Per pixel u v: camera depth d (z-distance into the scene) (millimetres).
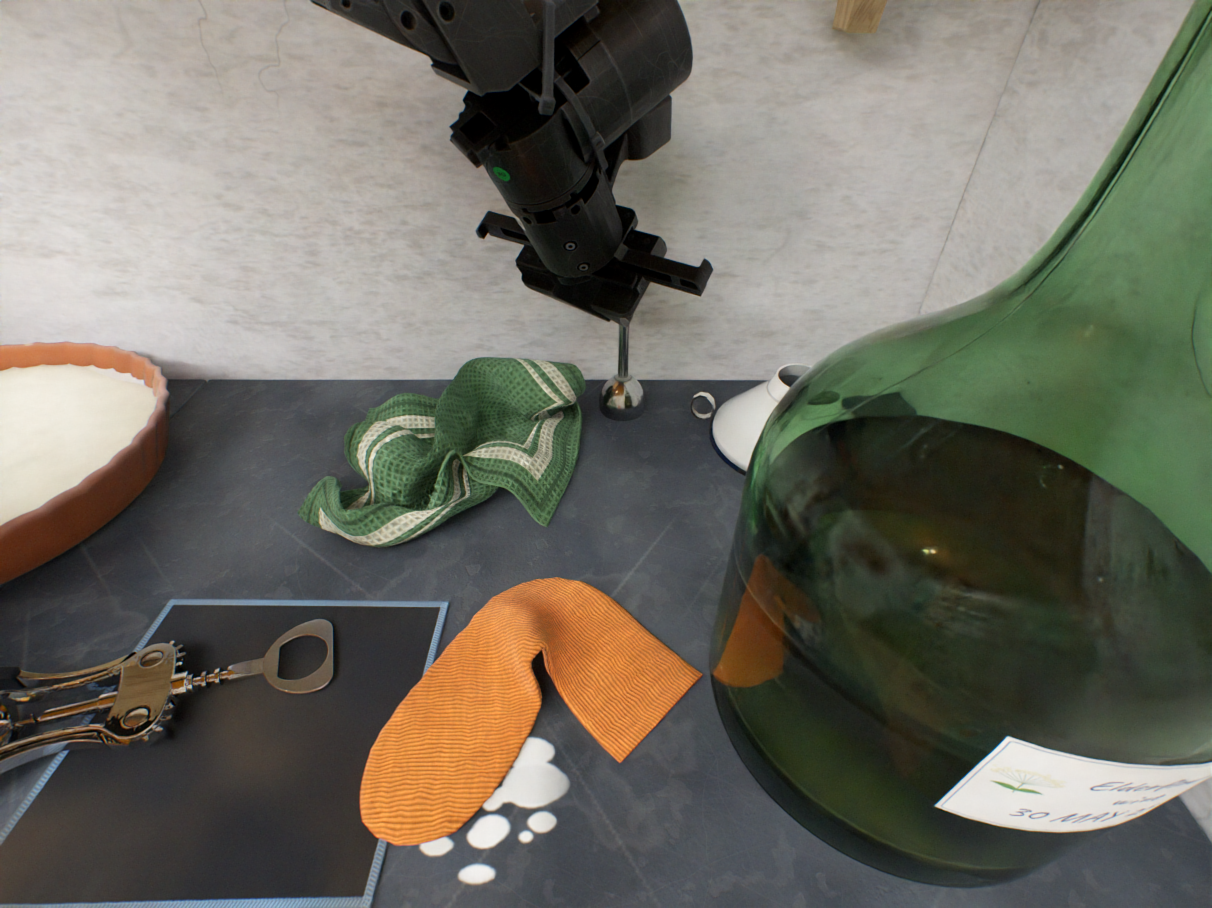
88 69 394
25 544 352
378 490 394
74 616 348
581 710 304
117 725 279
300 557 386
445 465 394
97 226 461
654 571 384
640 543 402
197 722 297
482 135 285
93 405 451
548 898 246
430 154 432
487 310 516
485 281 499
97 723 296
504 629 326
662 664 328
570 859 257
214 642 333
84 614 349
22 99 405
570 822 269
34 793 272
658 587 374
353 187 446
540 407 461
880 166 444
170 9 374
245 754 286
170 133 419
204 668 320
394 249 478
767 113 419
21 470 392
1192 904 250
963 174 449
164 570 375
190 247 473
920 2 379
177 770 280
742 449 458
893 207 464
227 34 383
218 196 447
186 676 301
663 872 254
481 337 533
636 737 296
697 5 377
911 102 416
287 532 403
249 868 250
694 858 258
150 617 348
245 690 311
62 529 366
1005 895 250
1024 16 386
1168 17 296
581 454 474
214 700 306
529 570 382
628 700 311
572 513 423
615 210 351
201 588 365
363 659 327
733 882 252
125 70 394
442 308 514
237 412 509
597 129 283
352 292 501
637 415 510
